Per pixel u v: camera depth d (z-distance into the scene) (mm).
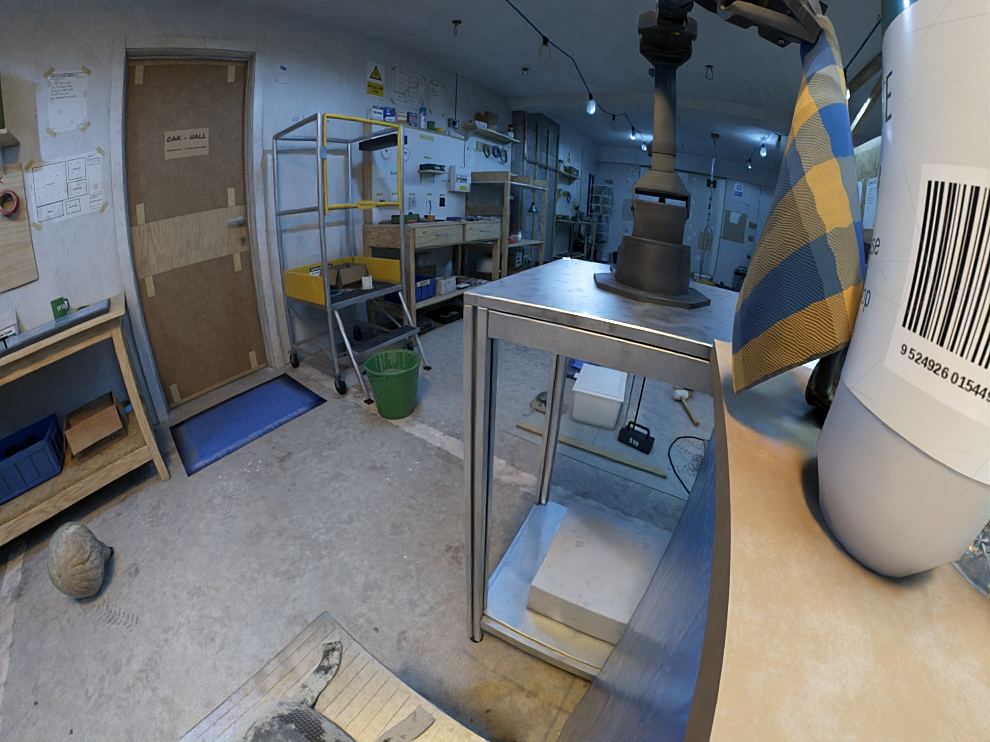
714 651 68
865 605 57
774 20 100
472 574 700
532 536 986
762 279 137
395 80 2419
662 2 268
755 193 5577
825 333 104
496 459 1546
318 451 1511
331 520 1164
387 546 1094
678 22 328
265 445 1503
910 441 52
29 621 356
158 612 652
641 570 753
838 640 52
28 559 505
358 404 1904
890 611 50
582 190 6858
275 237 2004
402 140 1923
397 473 1429
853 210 92
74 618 467
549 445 1018
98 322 778
